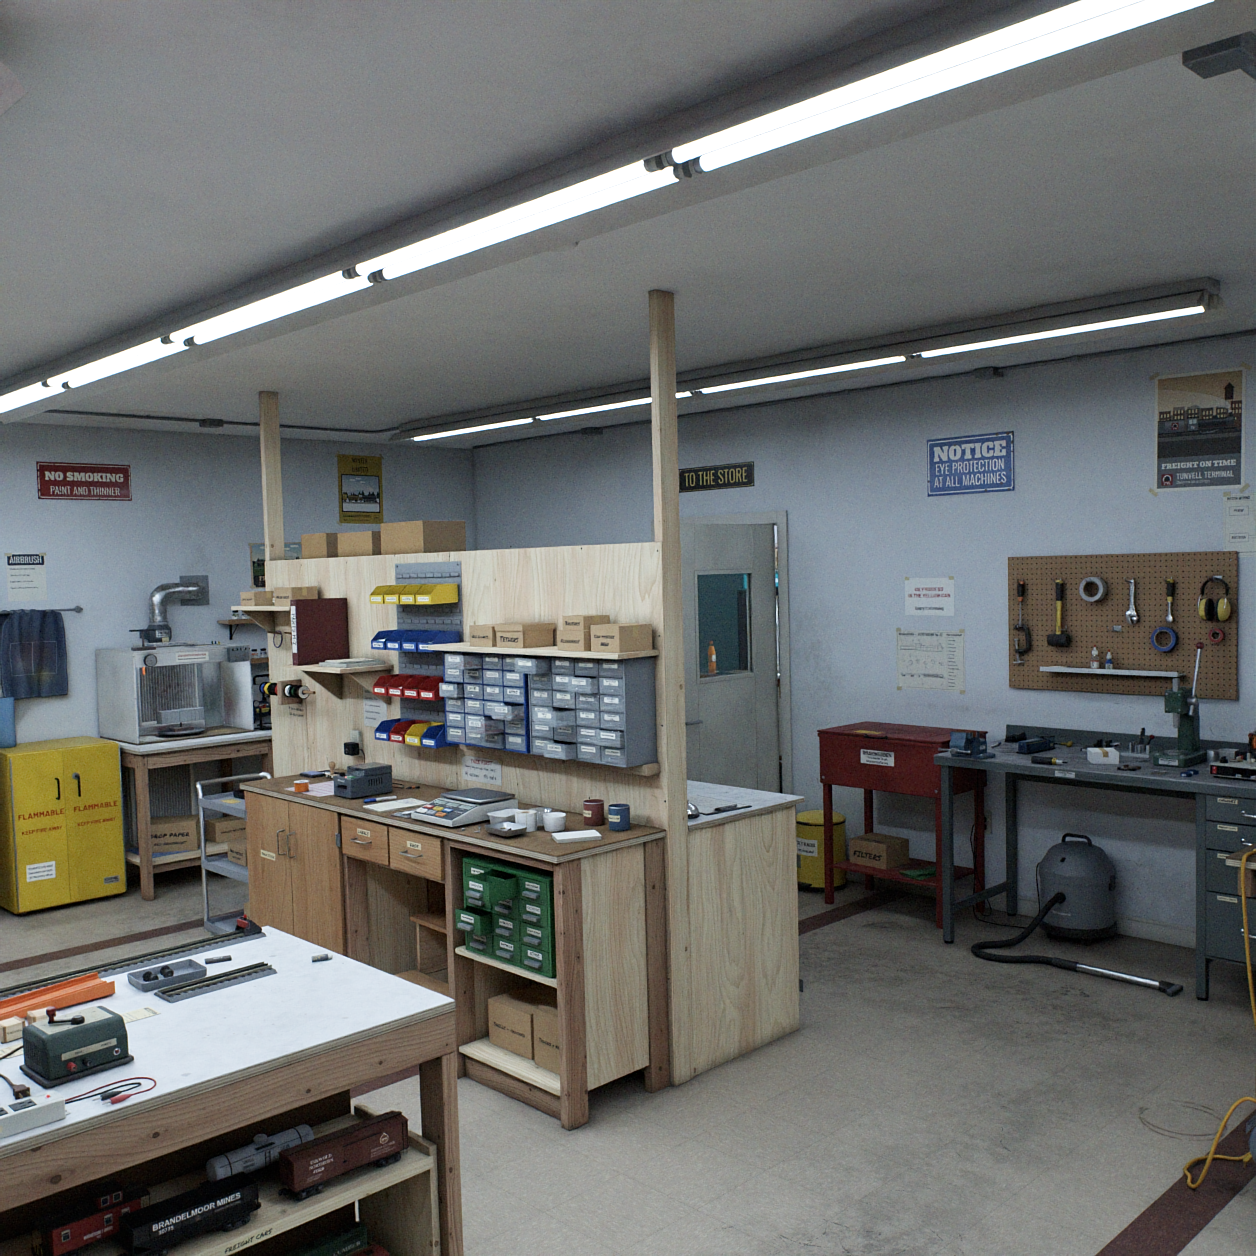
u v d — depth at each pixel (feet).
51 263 11.720
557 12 6.747
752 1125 12.983
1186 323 14.410
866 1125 12.907
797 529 23.373
